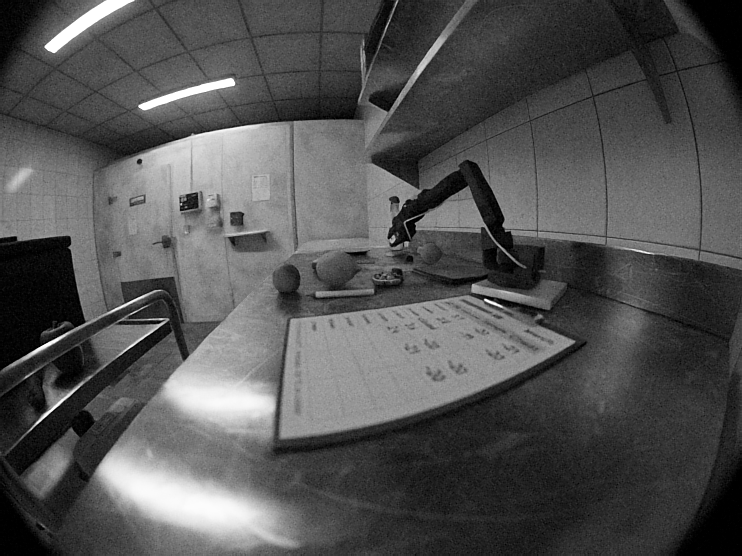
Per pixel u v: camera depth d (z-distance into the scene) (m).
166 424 0.114
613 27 0.105
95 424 0.274
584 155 0.326
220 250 2.423
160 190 2.043
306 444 0.116
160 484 0.068
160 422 0.114
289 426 0.129
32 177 0.755
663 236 0.190
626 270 0.258
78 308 0.323
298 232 2.562
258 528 0.062
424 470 0.098
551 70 0.288
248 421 0.135
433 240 1.067
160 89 1.424
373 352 0.225
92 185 1.798
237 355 0.225
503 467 0.089
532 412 0.123
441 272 0.555
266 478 0.092
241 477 0.090
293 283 0.460
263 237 2.384
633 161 0.220
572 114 0.321
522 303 0.322
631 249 0.245
